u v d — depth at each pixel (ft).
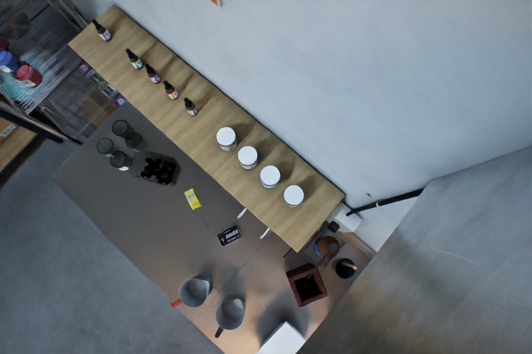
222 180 2.554
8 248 6.615
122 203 3.940
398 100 1.104
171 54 2.807
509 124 0.816
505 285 0.540
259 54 1.622
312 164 2.576
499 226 0.683
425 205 1.197
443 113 0.982
